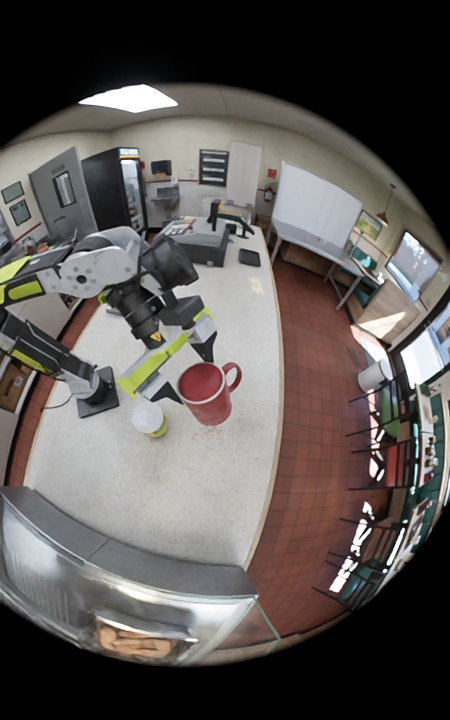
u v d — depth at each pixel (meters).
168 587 0.174
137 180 1.661
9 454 1.128
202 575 0.231
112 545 0.284
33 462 0.413
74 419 0.487
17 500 0.245
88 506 0.372
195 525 0.360
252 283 0.760
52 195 0.878
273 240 2.437
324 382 1.489
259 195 1.800
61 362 0.325
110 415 0.496
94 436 0.467
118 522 0.358
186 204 2.312
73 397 0.520
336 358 1.616
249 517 0.362
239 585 0.185
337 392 1.435
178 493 0.402
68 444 0.452
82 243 0.139
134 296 0.196
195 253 0.773
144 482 0.414
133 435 0.471
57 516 0.299
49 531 0.217
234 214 1.816
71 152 0.428
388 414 0.815
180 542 0.336
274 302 0.703
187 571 0.244
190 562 0.304
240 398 0.515
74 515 0.353
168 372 0.555
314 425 1.308
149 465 0.435
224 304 0.688
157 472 0.427
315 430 1.288
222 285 0.746
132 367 0.228
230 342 0.603
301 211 1.463
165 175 1.684
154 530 0.352
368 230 1.220
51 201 0.951
